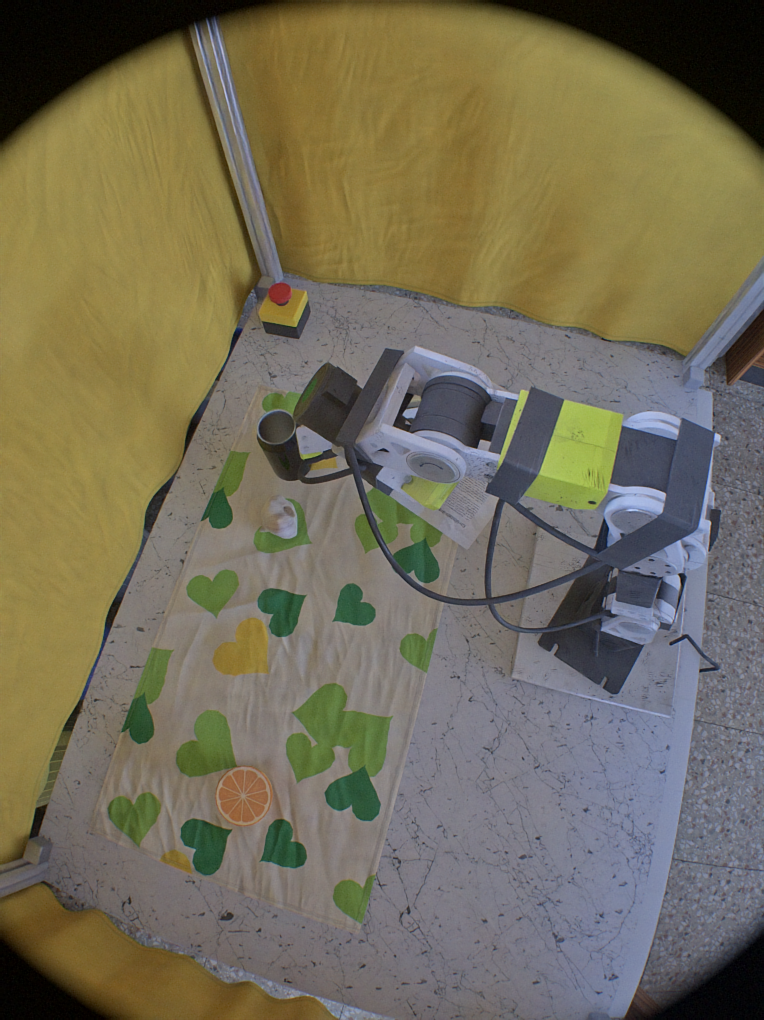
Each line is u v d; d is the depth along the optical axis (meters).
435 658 0.674
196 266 0.694
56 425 0.534
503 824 0.603
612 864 0.580
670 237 0.623
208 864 0.597
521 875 0.582
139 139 0.497
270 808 0.619
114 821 0.616
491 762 0.629
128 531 0.707
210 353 0.798
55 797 0.627
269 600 0.708
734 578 1.452
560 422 0.335
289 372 0.836
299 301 0.819
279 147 0.664
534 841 0.595
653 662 0.648
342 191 0.707
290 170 0.694
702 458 0.312
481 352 0.836
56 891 1.225
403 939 0.563
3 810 0.557
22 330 0.438
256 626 0.697
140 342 0.631
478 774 0.625
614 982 0.529
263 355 0.850
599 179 0.586
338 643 0.685
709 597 1.437
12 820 0.573
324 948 0.562
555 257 0.727
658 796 0.604
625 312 0.772
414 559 0.720
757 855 1.189
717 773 1.274
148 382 0.670
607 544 0.395
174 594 0.716
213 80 0.545
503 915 0.567
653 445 0.323
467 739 0.639
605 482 0.317
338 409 0.382
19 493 0.490
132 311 0.596
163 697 0.669
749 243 0.596
